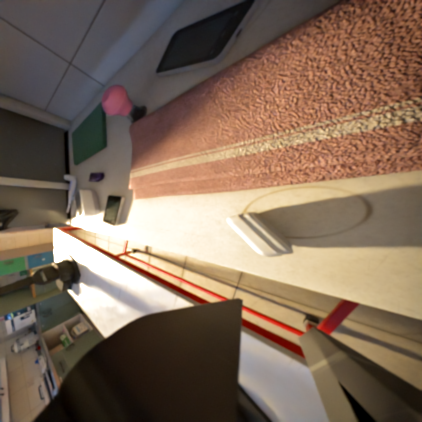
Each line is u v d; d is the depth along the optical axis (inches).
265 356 7.59
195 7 8.03
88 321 97.36
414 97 3.98
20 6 8.81
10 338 100.93
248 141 6.63
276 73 5.67
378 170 4.64
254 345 7.88
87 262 22.38
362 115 4.57
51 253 85.65
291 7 5.71
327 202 5.68
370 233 5.11
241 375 8.55
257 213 7.25
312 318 24.75
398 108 4.15
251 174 6.79
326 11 4.58
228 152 7.21
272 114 5.99
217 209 8.53
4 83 14.43
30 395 71.29
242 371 8.48
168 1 8.57
